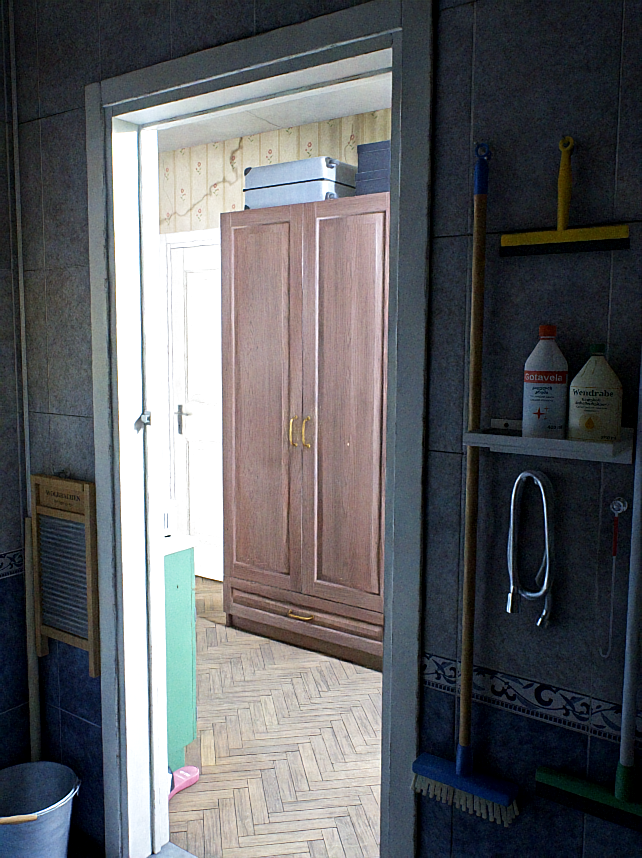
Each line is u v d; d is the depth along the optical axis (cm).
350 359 335.9
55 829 204.9
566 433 132.2
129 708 210.5
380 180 332.3
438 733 152.8
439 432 146.9
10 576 223.7
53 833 204.7
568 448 120.5
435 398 146.7
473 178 138.4
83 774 223.6
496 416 139.9
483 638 145.3
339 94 354.2
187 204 457.2
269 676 338.4
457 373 143.6
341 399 340.5
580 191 127.8
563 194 126.2
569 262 129.8
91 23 193.4
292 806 244.3
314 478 353.0
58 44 201.4
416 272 145.3
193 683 266.1
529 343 135.1
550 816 140.6
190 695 265.1
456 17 137.6
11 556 223.5
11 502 222.3
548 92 129.4
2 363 216.8
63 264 208.3
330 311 339.8
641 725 129.7
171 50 178.5
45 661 229.7
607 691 132.5
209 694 321.1
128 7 185.3
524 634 140.5
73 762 226.0
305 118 392.9
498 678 144.3
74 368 209.4
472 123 137.7
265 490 370.9
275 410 362.9
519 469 138.2
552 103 129.1
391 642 156.1
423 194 143.1
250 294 365.5
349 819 237.8
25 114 212.2
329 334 341.2
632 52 121.3
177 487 483.7
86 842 225.6
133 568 208.1
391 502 154.4
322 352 344.5
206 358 460.1
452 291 142.7
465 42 137.1
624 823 129.6
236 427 378.9
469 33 136.5
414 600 151.9
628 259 124.4
